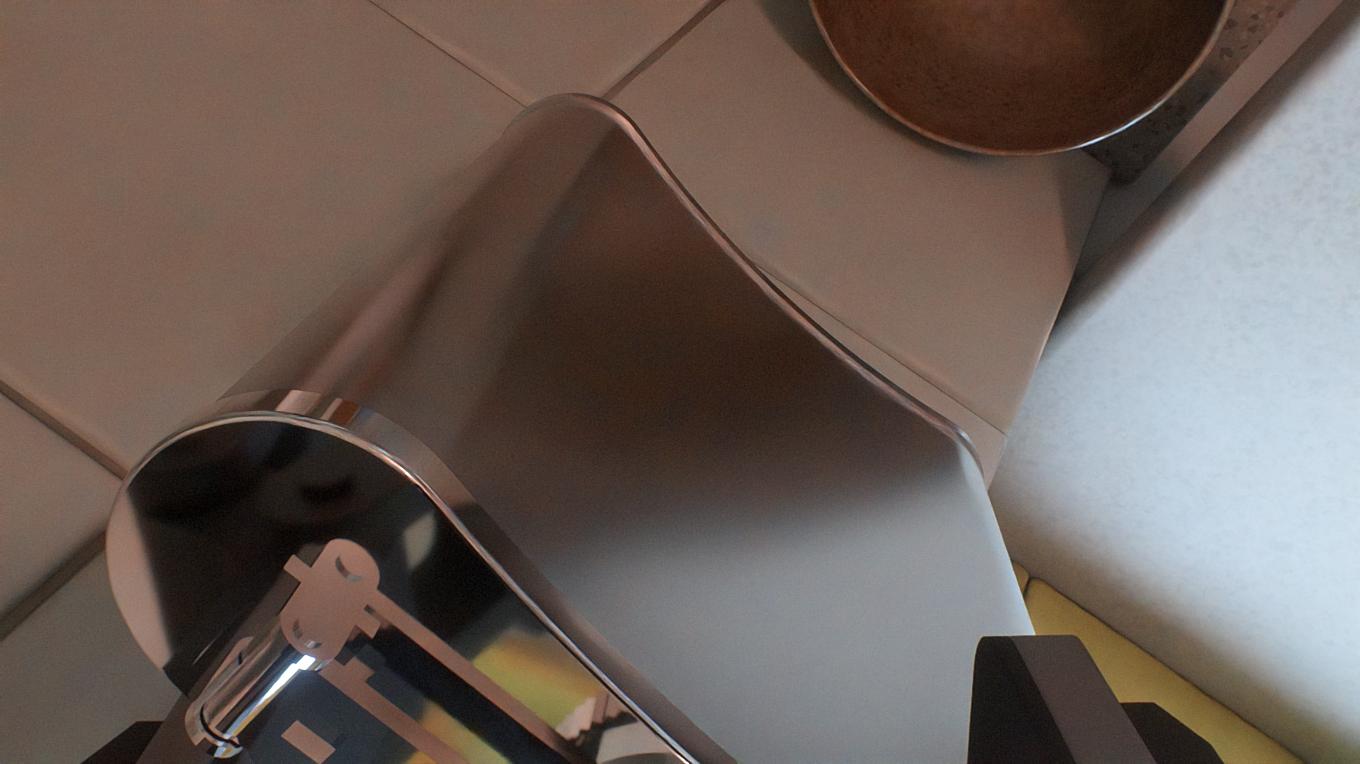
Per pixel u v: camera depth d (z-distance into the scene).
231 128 0.275
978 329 0.332
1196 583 0.392
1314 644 0.385
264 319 0.246
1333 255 0.308
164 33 0.285
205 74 0.282
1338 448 0.340
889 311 0.322
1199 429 0.357
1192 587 0.394
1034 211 0.378
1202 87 0.386
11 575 0.197
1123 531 0.393
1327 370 0.328
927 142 0.380
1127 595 0.409
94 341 0.229
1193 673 0.416
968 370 0.320
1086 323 0.354
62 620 0.196
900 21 0.377
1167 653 0.416
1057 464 0.389
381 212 0.276
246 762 0.078
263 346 0.242
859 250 0.334
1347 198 0.299
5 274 0.231
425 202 0.283
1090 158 0.411
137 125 0.265
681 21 0.371
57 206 0.244
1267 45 0.550
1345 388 0.328
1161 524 0.384
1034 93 0.368
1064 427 0.379
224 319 0.243
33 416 0.216
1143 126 0.402
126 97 0.269
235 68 0.287
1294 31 0.573
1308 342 0.325
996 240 0.361
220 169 0.266
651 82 0.345
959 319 0.331
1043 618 0.409
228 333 0.241
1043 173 0.394
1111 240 0.399
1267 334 0.330
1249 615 0.390
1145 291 0.339
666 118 0.338
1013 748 0.083
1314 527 0.359
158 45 0.282
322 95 0.292
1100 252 0.393
